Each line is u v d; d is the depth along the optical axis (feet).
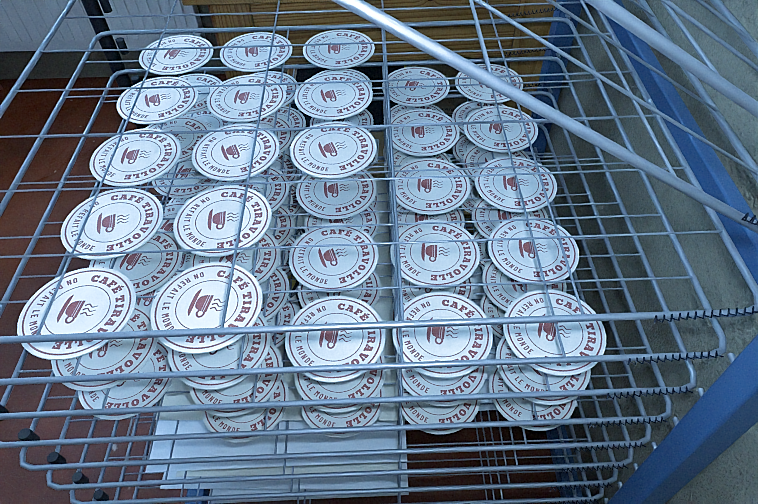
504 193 2.180
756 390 1.374
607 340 3.038
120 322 1.594
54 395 4.115
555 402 1.839
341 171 1.982
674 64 2.276
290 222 2.371
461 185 2.212
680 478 1.833
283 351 2.430
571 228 3.535
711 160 1.796
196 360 1.736
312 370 1.498
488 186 2.206
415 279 1.921
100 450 3.850
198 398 1.869
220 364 1.725
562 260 1.963
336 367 1.498
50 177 5.612
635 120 2.625
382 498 3.617
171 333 1.344
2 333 4.461
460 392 1.866
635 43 2.246
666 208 2.373
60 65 6.599
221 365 1.723
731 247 1.485
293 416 2.241
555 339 1.762
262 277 1.937
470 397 1.651
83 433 3.929
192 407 1.644
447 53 0.816
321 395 1.868
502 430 3.889
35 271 4.854
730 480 2.012
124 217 1.855
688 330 2.240
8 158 5.804
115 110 6.303
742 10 1.858
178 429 2.423
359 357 1.732
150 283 1.928
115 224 1.836
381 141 4.744
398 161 2.606
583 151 3.288
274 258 1.990
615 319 1.355
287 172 2.570
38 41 6.076
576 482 2.259
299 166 2.003
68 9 2.366
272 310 2.087
